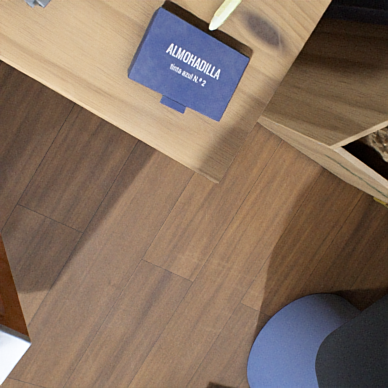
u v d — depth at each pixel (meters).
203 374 1.864
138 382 1.770
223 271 1.756
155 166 1.547
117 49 0.537
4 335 0.732
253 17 0.580
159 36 0.533
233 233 1.723
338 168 1.494
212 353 1.849
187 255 1.684
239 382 1.939
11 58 0.503
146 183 1.553
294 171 1.735
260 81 0.607
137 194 1.554
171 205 1.607
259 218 1.742
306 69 1.322
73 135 1.430
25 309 1.537
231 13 0.569
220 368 1.884
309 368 1.682
